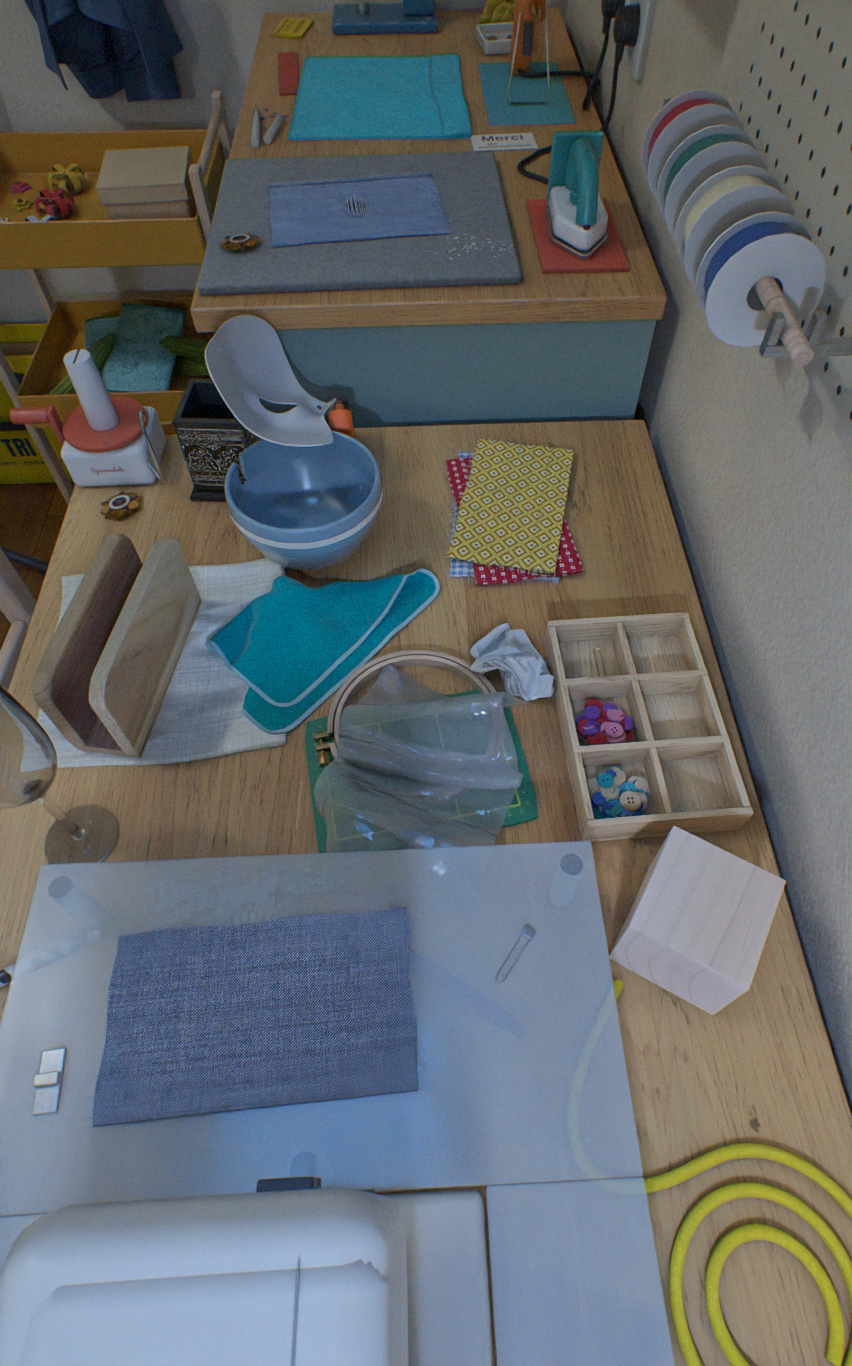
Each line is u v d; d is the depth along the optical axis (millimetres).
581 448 887
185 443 780
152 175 1232
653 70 893
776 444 625
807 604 586
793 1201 479
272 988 483
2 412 1779
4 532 1866
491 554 783
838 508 536
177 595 695
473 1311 397
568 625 704
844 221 482
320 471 809
